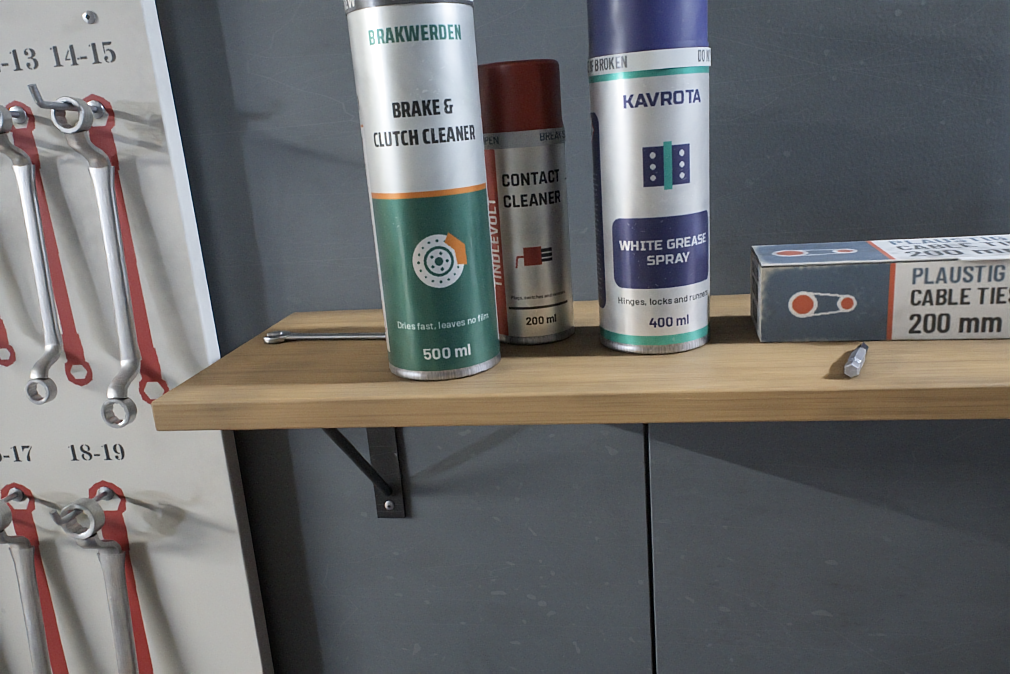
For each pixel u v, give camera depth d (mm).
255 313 636
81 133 552
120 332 599
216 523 659
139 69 565
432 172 407
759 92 539
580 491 637
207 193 615
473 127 417
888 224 550
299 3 566
